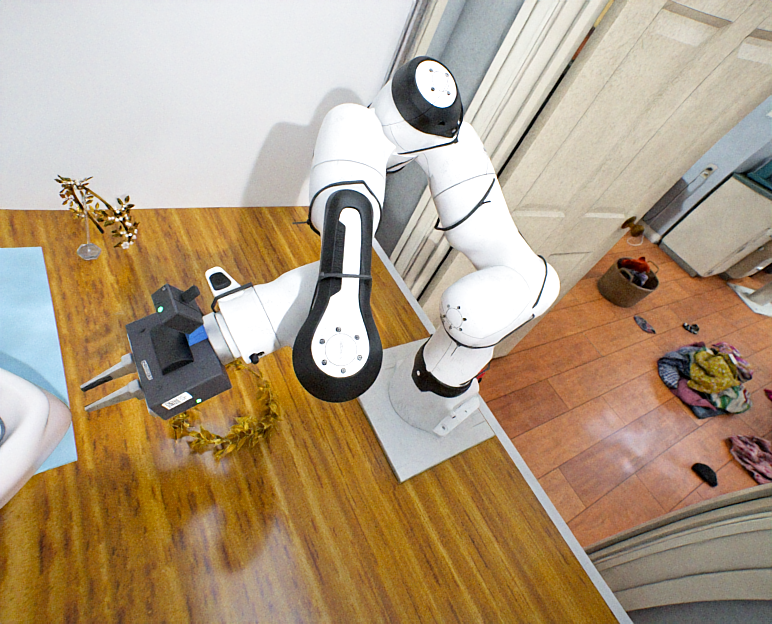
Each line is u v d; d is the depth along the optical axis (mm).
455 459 918
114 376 541
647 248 4236
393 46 1041
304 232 1205
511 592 786
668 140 1445
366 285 509
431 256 1427
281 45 914
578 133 1225
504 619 754
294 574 679
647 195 1673
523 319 709
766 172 3829
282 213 1222
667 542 896
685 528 881
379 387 946
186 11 794
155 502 671
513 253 729
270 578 664
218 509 696
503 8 1048
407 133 658
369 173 606
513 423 2160
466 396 915
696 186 4037
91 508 641
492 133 1123
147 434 728
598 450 2260
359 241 528
